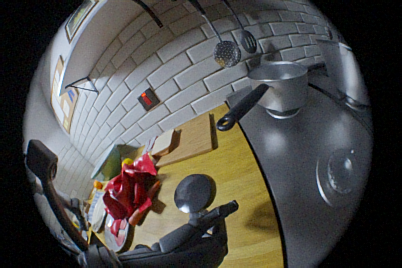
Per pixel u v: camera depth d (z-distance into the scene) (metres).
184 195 0.220
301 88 0.154
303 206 0.095
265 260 0.062
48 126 0.328
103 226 0.249
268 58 0.323
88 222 0.278
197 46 0.320
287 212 0.108
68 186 0.440
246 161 0.220
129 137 0.584
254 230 0.114
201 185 0.221
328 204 0.058
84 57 0.184
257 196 0.155
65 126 0.491
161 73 0.383
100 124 0.517
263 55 0.320
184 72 0.386
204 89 0.430
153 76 0.388
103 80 0.360
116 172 0.494
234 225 0.137
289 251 0.053
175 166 0.329
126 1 0.087
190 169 0.289
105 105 0.447
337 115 0.118
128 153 0.672
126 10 0.131
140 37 0.272
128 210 0.228
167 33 0.279
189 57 0.351
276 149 0.205
